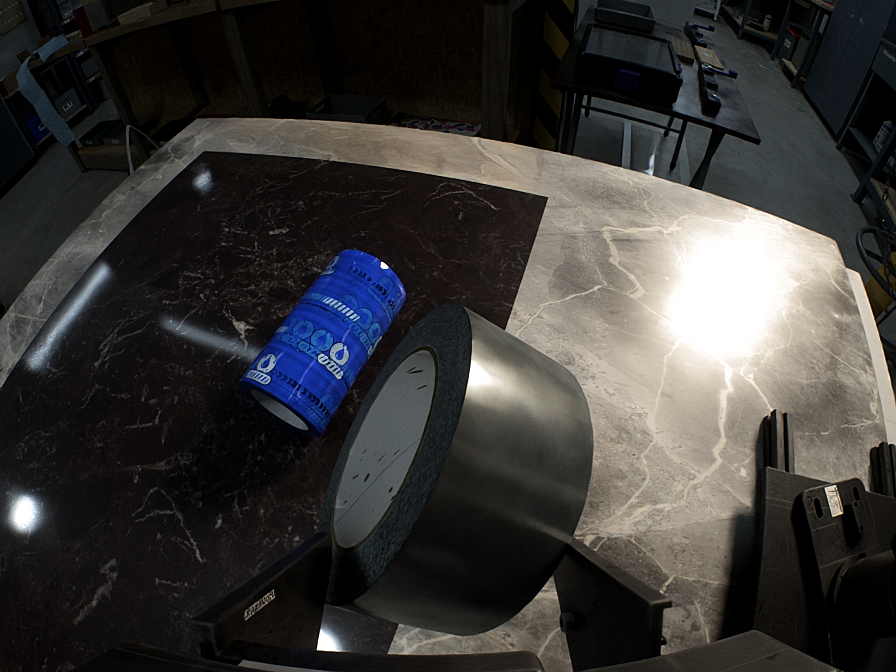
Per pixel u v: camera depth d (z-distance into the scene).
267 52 1.736
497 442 0.108
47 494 0.275
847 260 1.528
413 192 0.477
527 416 0.116
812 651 0.187
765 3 3.622
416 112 1.820
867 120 1.979
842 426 0.304
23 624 0.205
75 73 2.624
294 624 0.087
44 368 0.351
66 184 2.074
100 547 0.256
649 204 0.470
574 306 0.384
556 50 1.369
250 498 0.287
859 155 2.193
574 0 1.187
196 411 0.326
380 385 0.192
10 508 0.262
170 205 0.494
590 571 0.092
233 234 0.449
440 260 0.414
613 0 1.561
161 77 1.993
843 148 2.216
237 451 0.308
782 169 1.931
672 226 0.448
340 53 1.667
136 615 0.230
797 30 2.974
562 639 0.235
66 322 0.387
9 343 0.376
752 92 2.589
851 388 0.326
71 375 0.346
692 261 0.417
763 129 2.207
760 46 3.586
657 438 0.311
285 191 0.490
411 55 1.597
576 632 0.097
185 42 1.736
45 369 0.351
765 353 0.352
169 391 0.337
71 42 1.304
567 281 0.401
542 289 0.395
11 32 1.848
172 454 0.304
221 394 0.336
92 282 0.421
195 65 1.874
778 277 0.407
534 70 1.460
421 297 0.389
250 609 0.066
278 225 0.453
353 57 1.670
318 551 0.114
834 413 0.312
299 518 0.280
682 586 0.248
